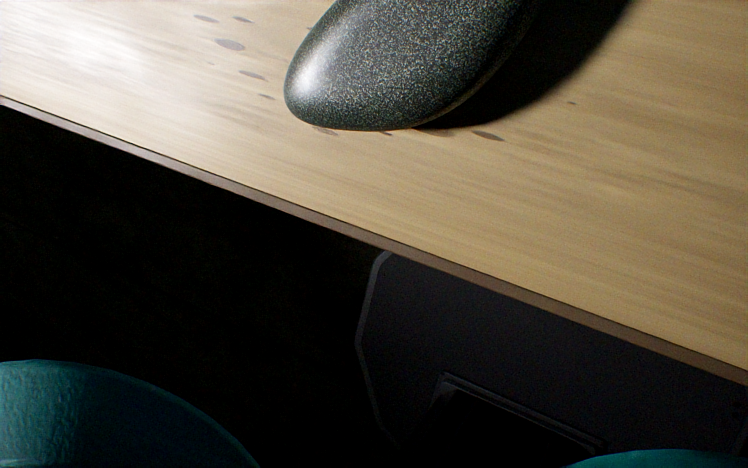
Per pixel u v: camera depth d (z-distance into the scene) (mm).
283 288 1431
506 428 925
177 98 284
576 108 216
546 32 214
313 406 1471
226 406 1585
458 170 238
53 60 310
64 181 1645
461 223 242
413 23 208
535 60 218
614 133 213
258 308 1474
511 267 238
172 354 1623
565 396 942
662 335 221
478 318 972
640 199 214
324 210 266
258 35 260
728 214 204
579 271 228
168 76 284
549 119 220
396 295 1022
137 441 50
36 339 1838
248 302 1482
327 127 237
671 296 217
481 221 239
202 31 271
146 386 51
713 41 195
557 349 931
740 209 202
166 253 1554
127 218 1582
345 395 1426
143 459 50
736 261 206
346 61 221
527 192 229
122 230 1599
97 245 1648
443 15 203
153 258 1576
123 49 291
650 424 899
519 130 225
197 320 1561
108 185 1584
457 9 201
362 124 228
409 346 1033
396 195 251
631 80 207
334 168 259
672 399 879
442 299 990
